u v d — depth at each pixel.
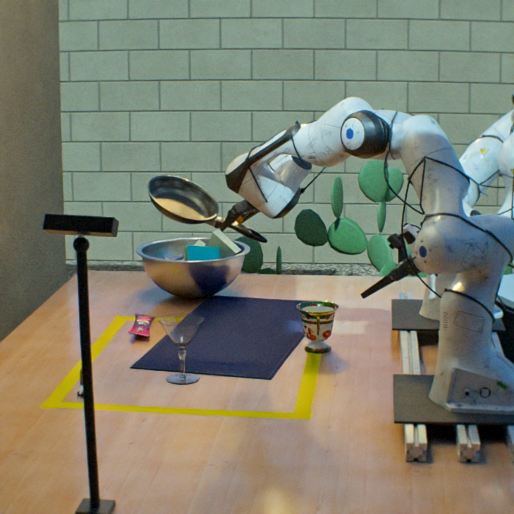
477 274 2.262
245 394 2.499
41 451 2.164
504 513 1.878
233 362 2.714
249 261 6.389
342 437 2.243
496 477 2.030
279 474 2.065
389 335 2.937
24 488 1.989
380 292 3.376
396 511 1.901
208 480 2.038
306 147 2.522
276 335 2.934
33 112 3.789
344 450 2.176
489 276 2.244
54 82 4.055
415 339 2.763
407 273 2.640
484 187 2.833
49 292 4.047
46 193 3.986
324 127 2.481
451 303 2.250
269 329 2.988
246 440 2.231
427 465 2.095
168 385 2.558
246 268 6.396
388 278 2.627
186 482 2.029
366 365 2.695
